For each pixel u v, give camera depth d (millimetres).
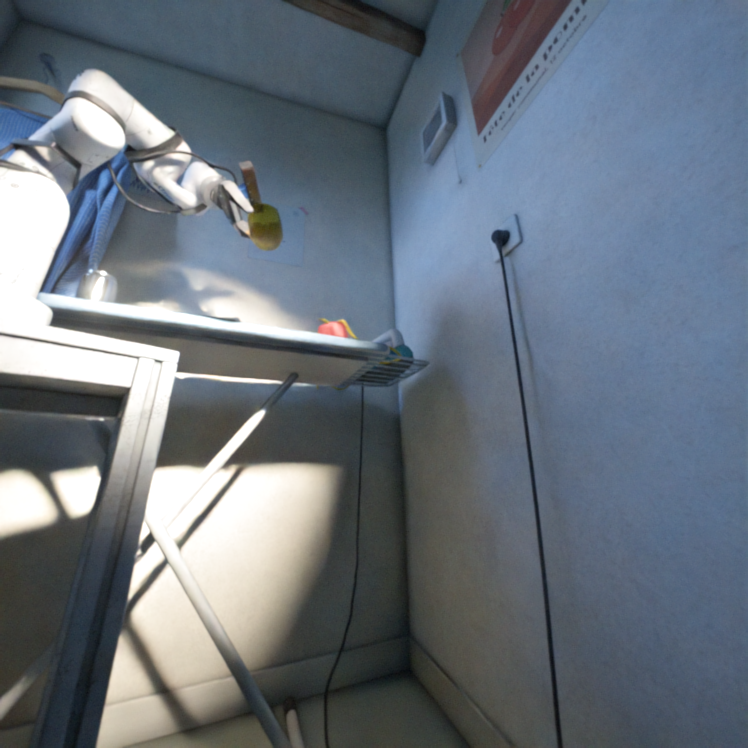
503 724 590
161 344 646
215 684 736
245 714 740
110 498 308
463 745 652
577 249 549
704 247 387
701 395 375
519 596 586
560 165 601
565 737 482
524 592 577
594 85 551
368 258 1350
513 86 751
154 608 749
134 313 559
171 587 773
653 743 383
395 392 1183
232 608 802
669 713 372
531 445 596
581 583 483
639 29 488
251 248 1158
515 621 589
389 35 1256
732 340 355
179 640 747
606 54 536
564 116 604
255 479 917
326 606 878
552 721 503
